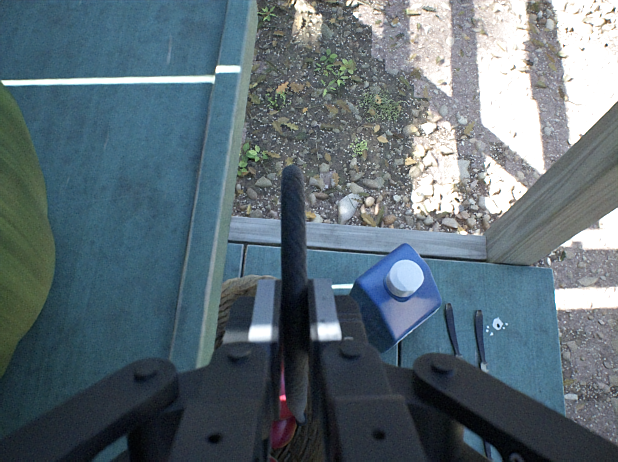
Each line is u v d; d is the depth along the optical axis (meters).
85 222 0.208
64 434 0.084
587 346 1.433
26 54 0.236
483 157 1.648
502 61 1.773
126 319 0.194
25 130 0.164
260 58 1.754
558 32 1.836
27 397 0.183
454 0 1.866
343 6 1.852
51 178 0.214
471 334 0.595
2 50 0.237
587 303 1.467
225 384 0.098
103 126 0.223
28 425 0.086
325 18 1.825
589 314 1.466
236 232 0.654
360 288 0.468
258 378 0.099
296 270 0.140
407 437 0.077
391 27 1.815
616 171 0.396
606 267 1.517
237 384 0.098
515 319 0.602
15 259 0.145
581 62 1.780
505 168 1.634
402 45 1.786
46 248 0.166
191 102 0.229
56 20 0.243
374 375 0.100
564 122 1.691
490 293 0.612
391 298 0.462
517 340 0.593
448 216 1.582
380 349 0.549
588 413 1.370
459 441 0.102
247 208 1.545
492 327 0.598
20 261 0.148
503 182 1.625
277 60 1.753
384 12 1.829
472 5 1.859
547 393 0.573
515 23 1.834
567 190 0.457
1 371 0.166
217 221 0.202
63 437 0.084
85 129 0.223
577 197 0.444
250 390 0.096
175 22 0.244
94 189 0.213
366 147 1.630
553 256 1.530
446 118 1.695
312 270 0.618
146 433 0.098
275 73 1.731
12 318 0.157
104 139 0.221
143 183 0.214
